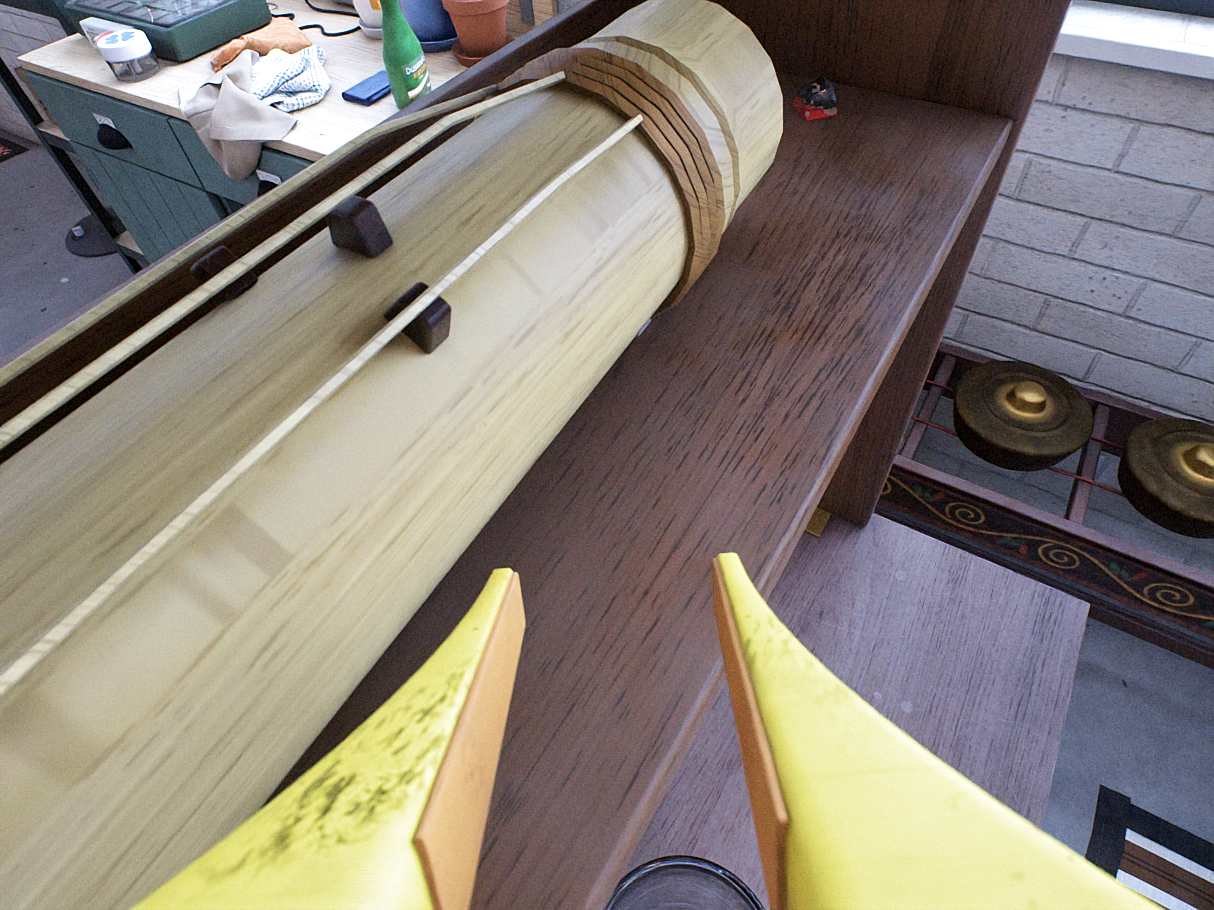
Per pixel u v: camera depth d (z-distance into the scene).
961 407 1.094
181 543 0.125
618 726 0.183
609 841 0.166
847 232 0.316
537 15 1.319
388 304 0.160
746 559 0.212
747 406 0.252
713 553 0.214
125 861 0.116
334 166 0.279
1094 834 1.197
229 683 0.127
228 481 0.120
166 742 0.120
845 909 0.062
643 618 0.202
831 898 0.064
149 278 0.159
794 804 0.075
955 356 1.253
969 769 0.539
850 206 0.329
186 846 0.126
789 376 0.260
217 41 1.391
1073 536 1.012
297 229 0.151
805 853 0.069
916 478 1.093
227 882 0.070
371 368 0.152
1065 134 1.018
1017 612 0.619
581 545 0.218
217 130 1.170
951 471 1.577
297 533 0.136
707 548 0.215
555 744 0.181
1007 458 1.060
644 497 0.229
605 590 0.208
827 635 0.615
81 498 0.125
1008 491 1.529
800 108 0.386
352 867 0.071
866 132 0.372
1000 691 0.576
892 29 0.378
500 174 0.189
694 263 0.241
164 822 0.121
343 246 0.168
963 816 0.070
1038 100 1.007
